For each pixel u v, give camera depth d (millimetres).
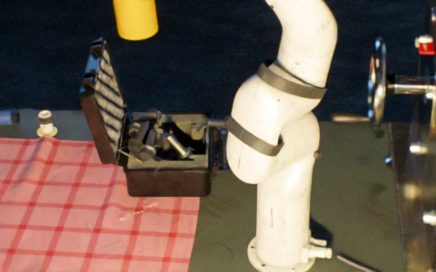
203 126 1979
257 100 1435
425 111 1630
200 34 3883
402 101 3416
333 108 3377
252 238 1778
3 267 1710
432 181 1598
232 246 1758
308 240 1702
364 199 1880
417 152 1780
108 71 1943
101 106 1840
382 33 3882
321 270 1700
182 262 1719
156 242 1768
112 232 1793
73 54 3739
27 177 1938
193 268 1706
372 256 1732
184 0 4168
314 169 1970
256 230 1798
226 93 3472
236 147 1510
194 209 1854
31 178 1938
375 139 2067
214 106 3393
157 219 1828
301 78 1463
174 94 3468
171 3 4142
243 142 1474
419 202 1725
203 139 1969
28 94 3473
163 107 3389
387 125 2115
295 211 1628
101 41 1900
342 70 3616
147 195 1879
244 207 1860
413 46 3782
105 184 1926
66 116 2156
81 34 3889
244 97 1452
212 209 1855
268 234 1662
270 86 1433
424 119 1638
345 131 2095
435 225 1544
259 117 1444
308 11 1371
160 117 1990
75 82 3548
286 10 1379
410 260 1588
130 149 1895
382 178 1941
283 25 1424
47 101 3430
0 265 1715
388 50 3754
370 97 1702
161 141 1976
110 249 1751
